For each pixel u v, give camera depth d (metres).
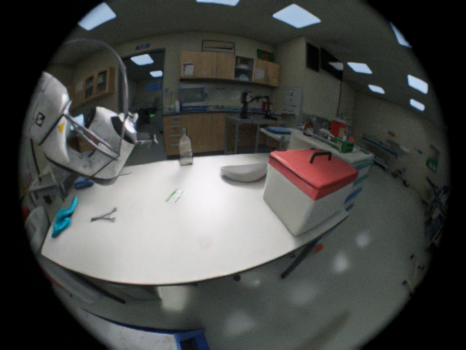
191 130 2.408
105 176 0.245
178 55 2.003
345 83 3.589
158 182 0.595
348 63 1.895
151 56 2.745
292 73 2.240
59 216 0.201
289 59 2.162
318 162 0.411
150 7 0.580
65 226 0.215
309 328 0.391
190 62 1.956
